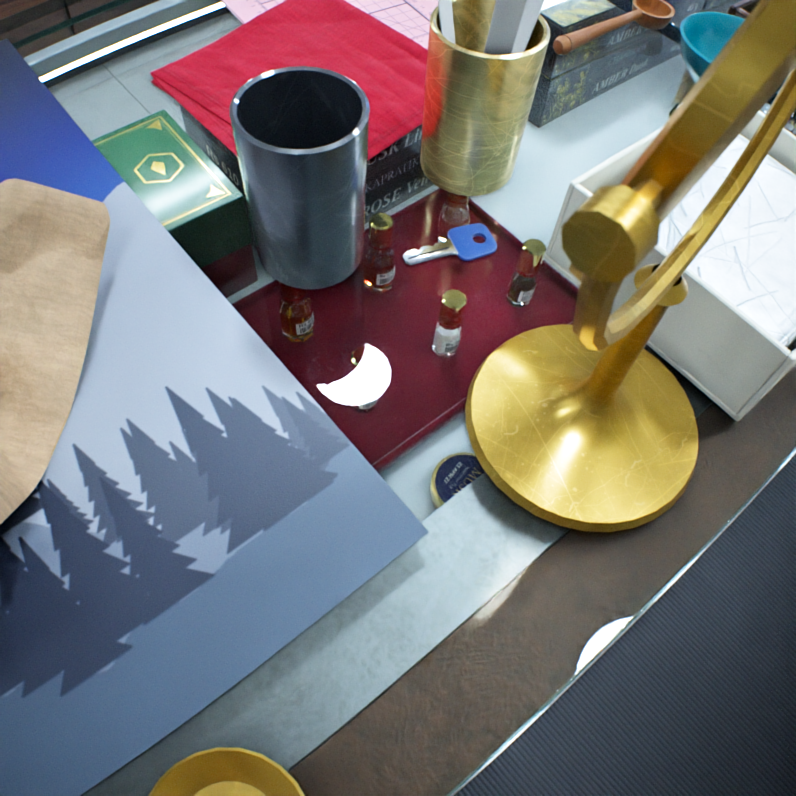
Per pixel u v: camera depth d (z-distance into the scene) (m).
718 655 1.091
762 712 1.040
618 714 1.039
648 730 1.027
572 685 1.061
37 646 0.245
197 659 0.247
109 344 0.317
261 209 0.300
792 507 1.236
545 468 0.281
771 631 1.113
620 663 1.081
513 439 0.288
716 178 0.342
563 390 0.291
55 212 0.304
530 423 0.290
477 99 0.326
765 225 0.327
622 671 1.074
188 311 0.329
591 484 0.279
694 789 0.978
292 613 0.257
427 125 0.359
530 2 0.324
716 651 1.094
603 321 0.144
